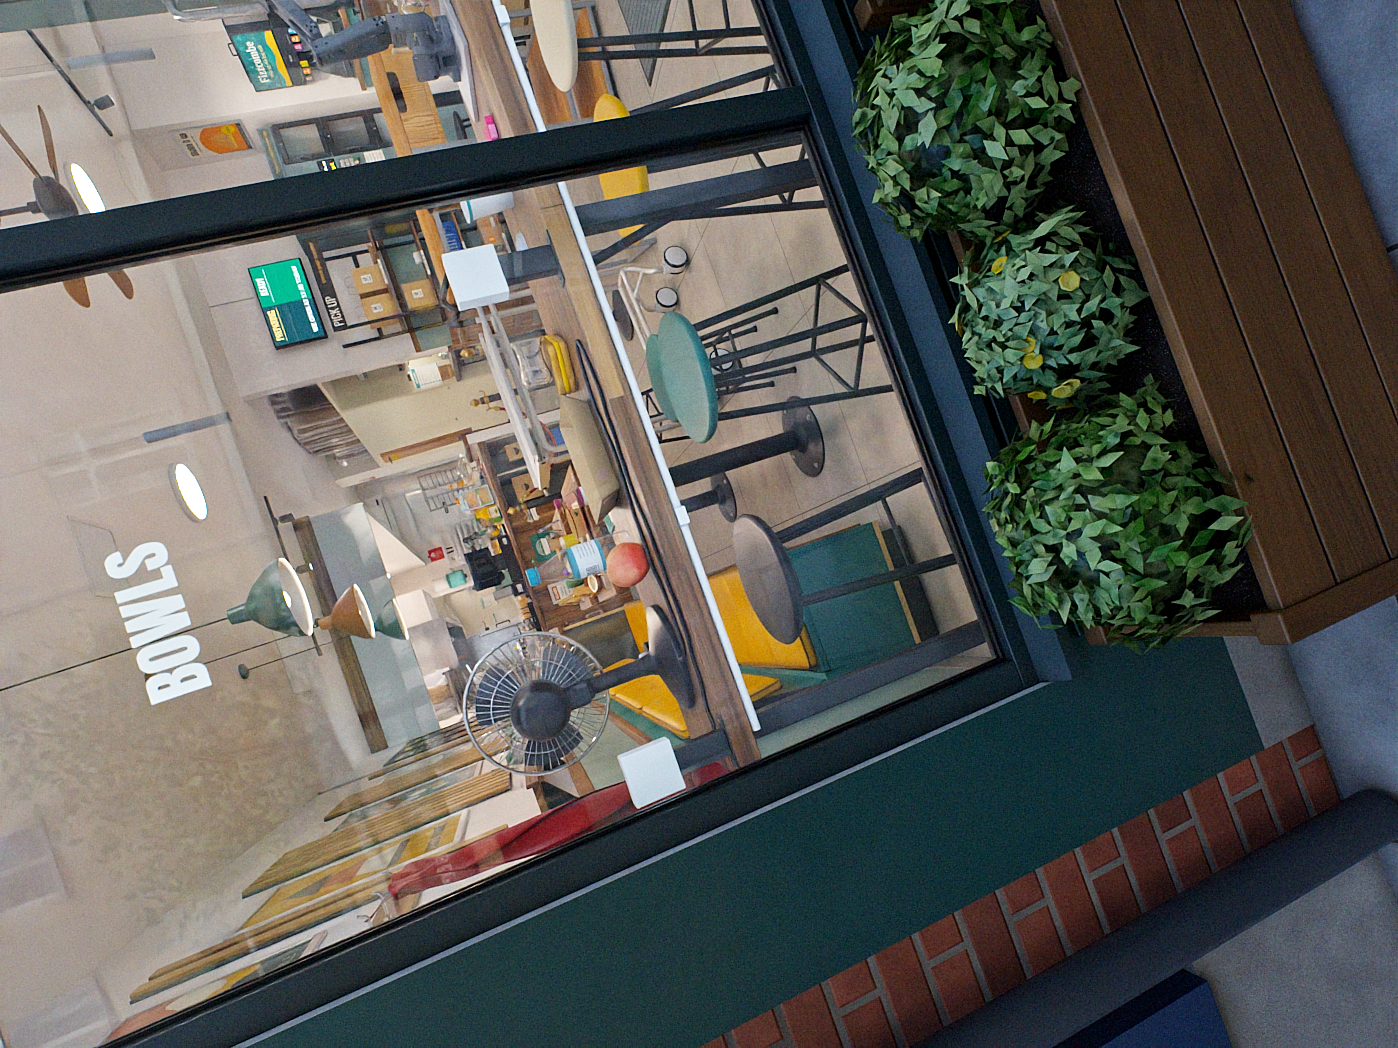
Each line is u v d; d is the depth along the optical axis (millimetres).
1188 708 1270
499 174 1117
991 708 1190
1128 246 966
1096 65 906
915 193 987
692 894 1047
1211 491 883
